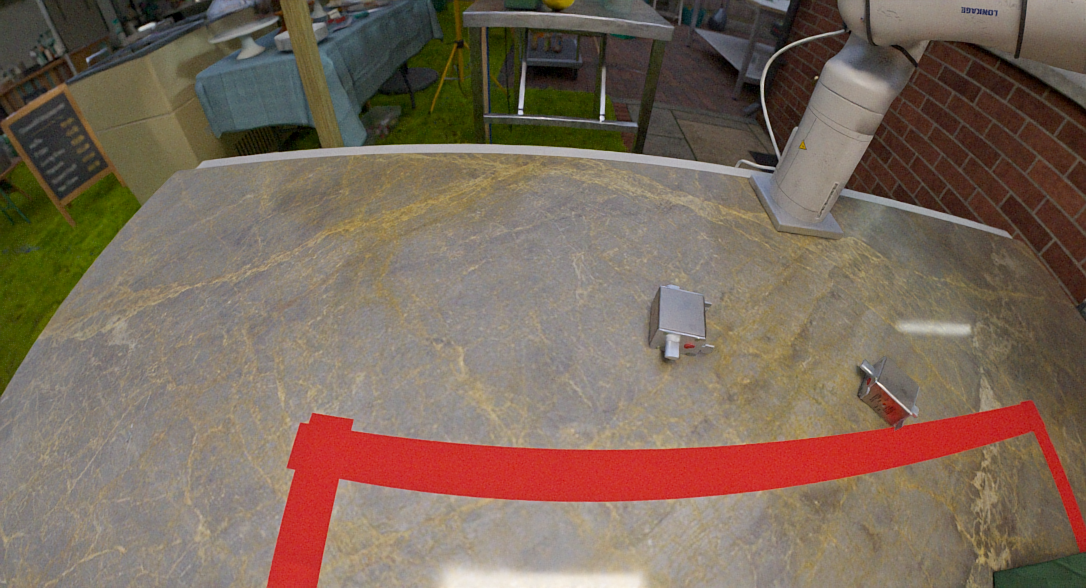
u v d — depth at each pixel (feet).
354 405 0.948
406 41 5.396
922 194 3.659
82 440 0.748
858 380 1.022
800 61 6.098
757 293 1.247
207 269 1.238
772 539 0.743
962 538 0.656
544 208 1.483
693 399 0.994
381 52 4.608
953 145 3.071
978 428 0.872
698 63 10.956
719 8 14.997
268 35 4.267
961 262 1.470
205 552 0.649
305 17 2.405
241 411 0.901
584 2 3.165
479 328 1.123
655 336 1.050
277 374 0.986
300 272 1.240
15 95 6.086
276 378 0.977
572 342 1.103
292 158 1.765
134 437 0.795
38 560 0.489
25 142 3.822
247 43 3.410
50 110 4.070
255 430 0.872
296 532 0.723
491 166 1.667
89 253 4.646
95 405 0.830
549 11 2.730
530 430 0.934
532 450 0.901
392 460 0.863
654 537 0.767
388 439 0.897
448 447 0.895
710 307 1.200
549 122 3.517
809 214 1.434
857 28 0.886
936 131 3.301
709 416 0.961
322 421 0.910
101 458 0.731
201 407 0.891
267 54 3.449
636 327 1.143
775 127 7.327
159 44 3.060
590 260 1.312
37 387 0.820
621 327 1.141
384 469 0.847
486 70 5.557
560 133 6.740
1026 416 0.874
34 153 4.045
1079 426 0.802
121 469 0.727
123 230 1.402
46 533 0.544
